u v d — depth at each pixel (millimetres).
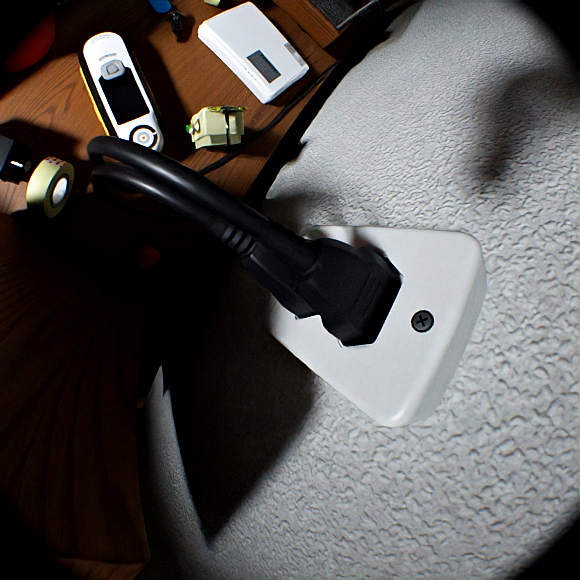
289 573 67
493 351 63
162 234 231
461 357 69
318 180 212
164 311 251
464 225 89
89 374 82
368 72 255
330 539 68
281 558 75
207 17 173
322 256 56
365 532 62
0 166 93
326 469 88
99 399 75
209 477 144
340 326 66
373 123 183
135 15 130
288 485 97
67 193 160
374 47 299
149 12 136
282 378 136
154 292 240
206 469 151
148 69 167
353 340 73
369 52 303
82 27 104
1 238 96
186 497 154
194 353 265
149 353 250
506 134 81
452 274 57
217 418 170
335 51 278
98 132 164
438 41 158
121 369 104
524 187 70
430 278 62
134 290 226
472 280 54
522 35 74
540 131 66
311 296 59
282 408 125
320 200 193
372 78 234
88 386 76
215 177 246
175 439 214
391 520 59
